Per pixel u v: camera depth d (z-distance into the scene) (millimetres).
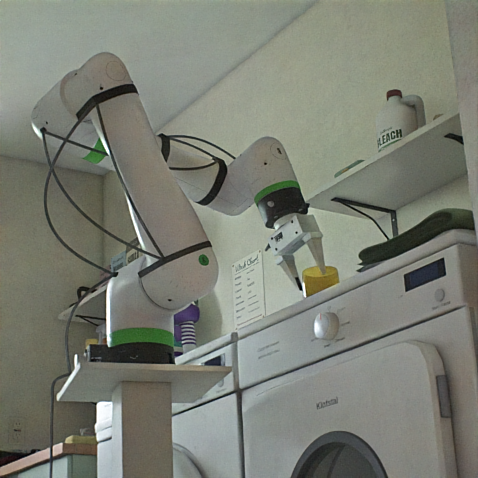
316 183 3627
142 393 2091
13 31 3899
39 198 4905
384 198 3158
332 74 3650
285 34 3946
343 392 1956
